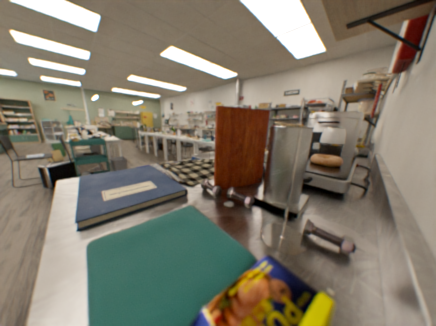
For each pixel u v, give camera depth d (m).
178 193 0.329
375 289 0.151
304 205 0.298
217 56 3.647
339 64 3.529
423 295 0.092
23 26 2.699
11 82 6.130
